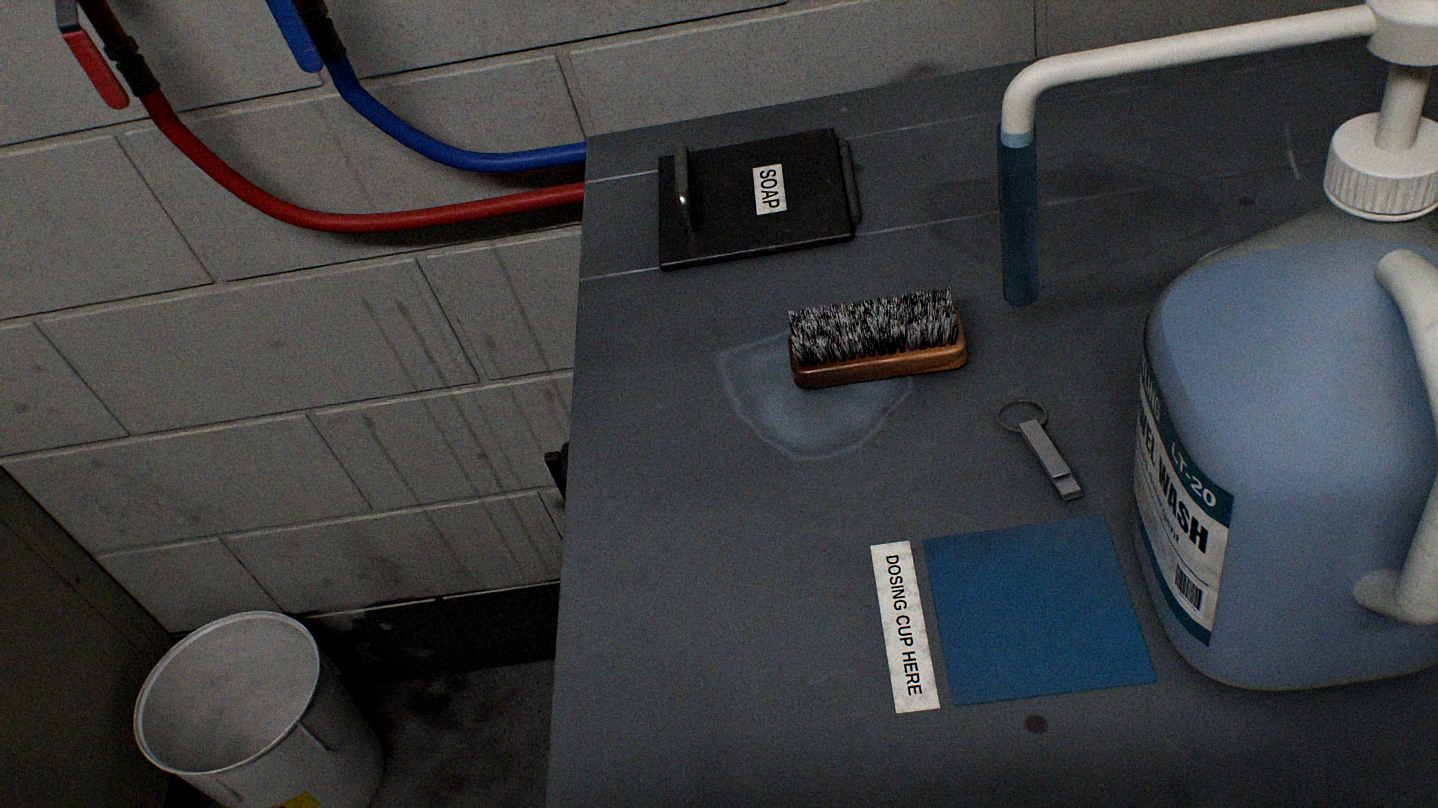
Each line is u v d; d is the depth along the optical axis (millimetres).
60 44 1072
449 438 1482
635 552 751
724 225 937
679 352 864
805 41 1107
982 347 818
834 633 690
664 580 734
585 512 780
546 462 886
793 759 643
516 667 1874
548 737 1784
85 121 1132
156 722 1636
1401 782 583
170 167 1174
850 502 749
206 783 1562
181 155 1164
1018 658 659
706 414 819
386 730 1838
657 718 672
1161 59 420
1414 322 445
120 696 1624
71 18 953
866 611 696
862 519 739
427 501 1570
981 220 905
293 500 1556
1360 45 969
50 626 1513
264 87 1115
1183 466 543
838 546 729
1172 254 847
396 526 1605
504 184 1207
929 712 648
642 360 865
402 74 1117
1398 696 611
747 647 693
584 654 708
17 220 1211
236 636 1710
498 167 1128
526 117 1152
